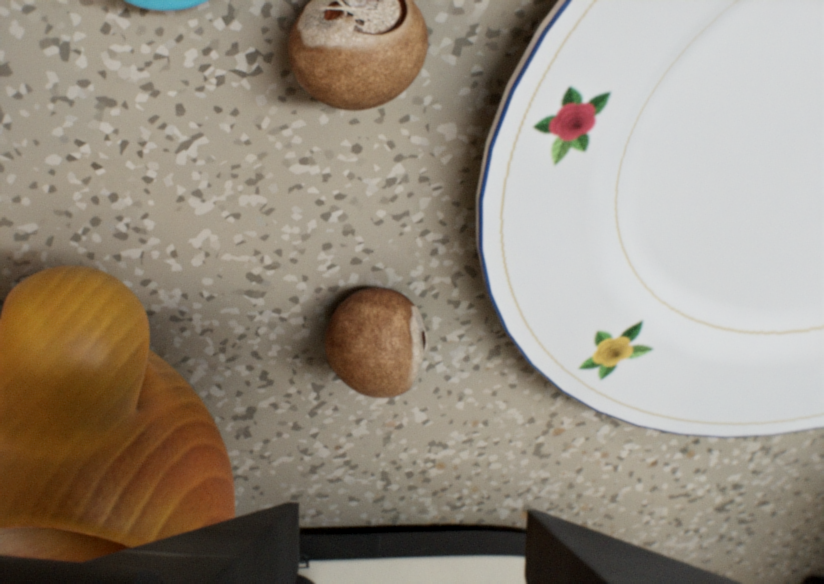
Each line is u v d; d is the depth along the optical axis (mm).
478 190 252
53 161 251
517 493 343
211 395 302
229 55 240
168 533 232
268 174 260
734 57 246
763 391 305
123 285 225
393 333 267
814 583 385
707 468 346
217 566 123
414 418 317
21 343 211
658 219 272
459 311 293
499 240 260
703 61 246
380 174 263
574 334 283
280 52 241
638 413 303
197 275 276
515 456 332
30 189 255
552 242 263
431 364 304
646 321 285
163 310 281
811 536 375
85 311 213
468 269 285
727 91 252
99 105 243
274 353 295
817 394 308
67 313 212
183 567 122
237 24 235
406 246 278
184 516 236
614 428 329
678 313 289
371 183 265
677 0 228
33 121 244
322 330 292
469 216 274
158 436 235
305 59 221
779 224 278
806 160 267
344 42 216
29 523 218
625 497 350
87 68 238
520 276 268
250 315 286
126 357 216
